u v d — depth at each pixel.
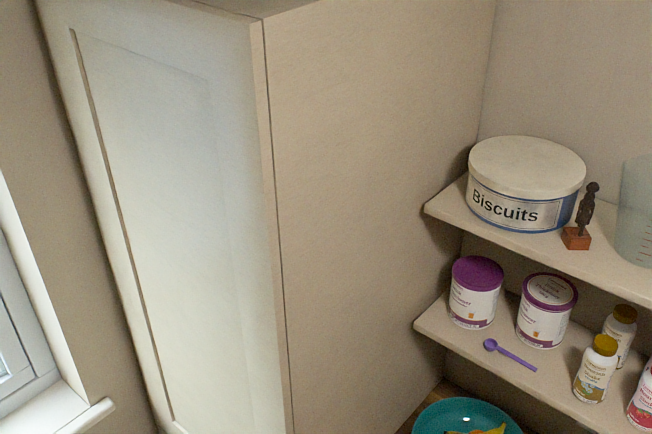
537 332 1.161
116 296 1.359
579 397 1.077
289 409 1.016
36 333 1.384
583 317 1.230
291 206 0.807
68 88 0.997
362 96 0.841
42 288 1.224
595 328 1.223
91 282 1.291
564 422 1.398
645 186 1.025
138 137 0.926
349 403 1.198
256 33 0.646
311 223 0.858
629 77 0.963
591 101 1.021
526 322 1.170
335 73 0.775
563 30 0.999
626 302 1.149
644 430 1.022
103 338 1.375
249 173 0.757
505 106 1.133
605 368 1.017
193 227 0.938
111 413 1.485
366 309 1.101
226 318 1.006
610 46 0.962
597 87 1.004
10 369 1.370
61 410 1.412
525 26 1.039
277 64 0.686
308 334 0.969
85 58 0.925
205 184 0.855
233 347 1.039
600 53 0.976
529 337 1.179
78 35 0.907
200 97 0.766
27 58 1.015
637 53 0.940
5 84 1.003
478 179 1.003
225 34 0.666
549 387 1.106
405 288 1.203
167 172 0.914
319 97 0.767
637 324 1.155
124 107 0.912
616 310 1.083
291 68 0.707
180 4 0.699
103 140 1.013
